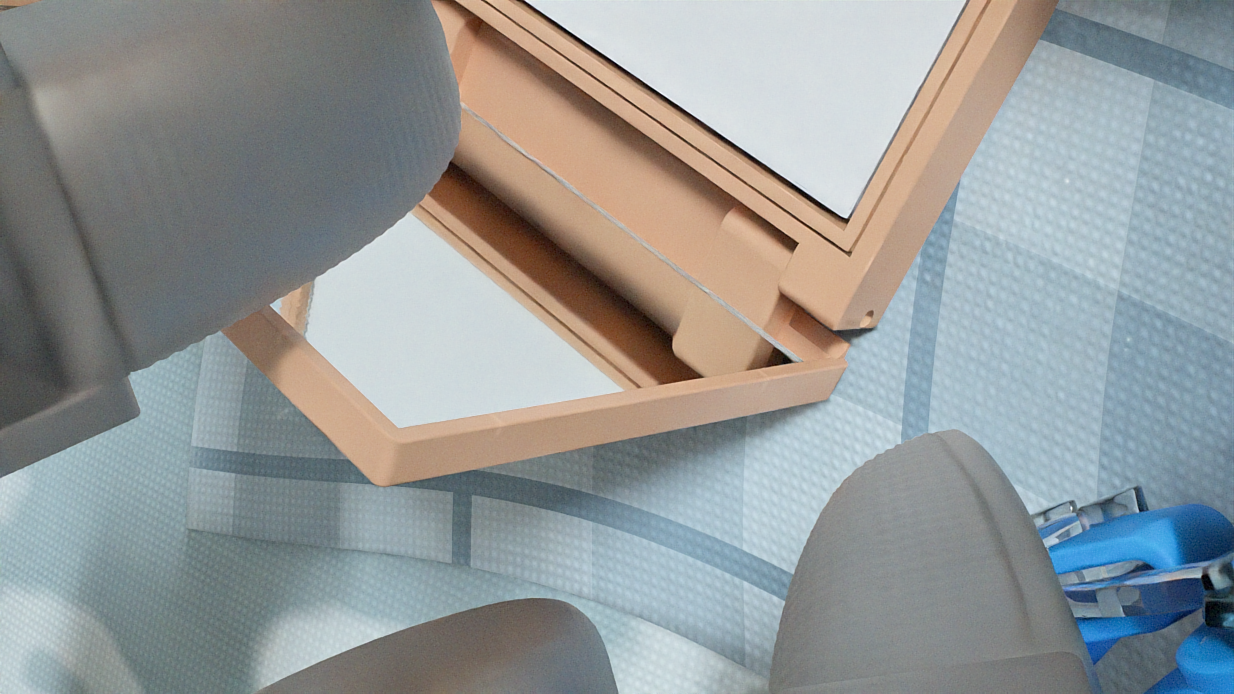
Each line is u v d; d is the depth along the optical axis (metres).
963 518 0.087
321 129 0.113
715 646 0.176
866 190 0.155
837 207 0.158
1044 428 0.155
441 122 0.122
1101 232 0.152
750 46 0.165
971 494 0.089
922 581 0.082
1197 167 0.145
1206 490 0.145
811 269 0.159
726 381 0.151
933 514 0.088
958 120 0.152
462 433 0.126
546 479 0.191
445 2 0.194
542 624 0.143
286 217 0.113
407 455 0.123
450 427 0.126
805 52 0.161
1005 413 0.157
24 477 0.257
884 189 0.155
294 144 0.112
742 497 0.174
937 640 0.077
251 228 0.111
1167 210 0.148
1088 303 0.152
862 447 0.166
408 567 0.205
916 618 0.079
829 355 0.165
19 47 0.105
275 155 0.111
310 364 0.127
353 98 0.114
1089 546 0.120
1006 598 0.078
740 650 0.174
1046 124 0.155
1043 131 0.155
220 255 0.110
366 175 0.116
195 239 0.109
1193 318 0.146
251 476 0.222
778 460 0.172
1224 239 0.144
